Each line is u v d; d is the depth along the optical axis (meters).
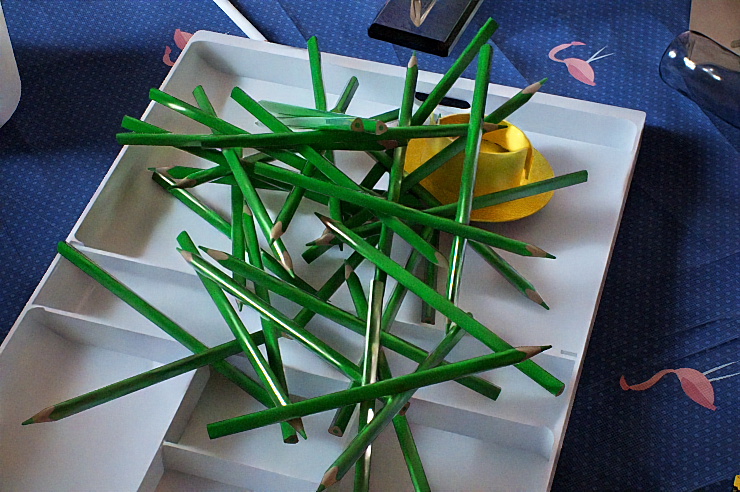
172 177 0.860
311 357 0.791
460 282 0.776
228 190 0.881
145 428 0.760
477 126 0.804
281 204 0.872
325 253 0.844
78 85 0.954
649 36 0.978
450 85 0.849
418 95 0.941
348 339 0.796
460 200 0.791
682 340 0.797
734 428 0.756
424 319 0.802
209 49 0.945
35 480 0.739
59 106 0.940
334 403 0.700
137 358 0.793
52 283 0.806
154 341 0.777
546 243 0.846
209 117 0.846
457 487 0.732
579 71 0.954
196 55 0.947
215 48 0.943
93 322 0.782
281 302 0.798
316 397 0.702
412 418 0.756
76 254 0.789
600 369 0.784
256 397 0.748
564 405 0.734
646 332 0.801
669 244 0.846
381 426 0.679
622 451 0.747
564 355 0.760
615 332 0.801
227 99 0.939
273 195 0.878
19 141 0.918
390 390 0.697
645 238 0.850
